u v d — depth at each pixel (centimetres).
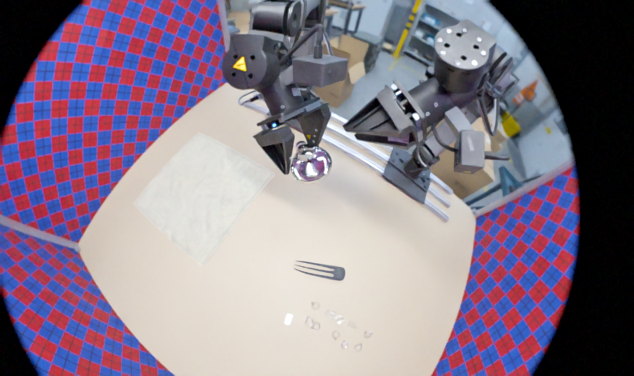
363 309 45.1
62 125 26.1
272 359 39.9
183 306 43.5
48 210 30.9
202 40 50.0
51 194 30.7
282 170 34.0
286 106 25.8
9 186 15.6
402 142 24.9
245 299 45.4
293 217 53.8
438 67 12.5
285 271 48.4
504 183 57.0
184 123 66.6
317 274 47.5
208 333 41.5
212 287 46.0
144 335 39.1
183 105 65.0
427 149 45.0
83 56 20.6
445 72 12.0
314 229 52.8
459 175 111.1
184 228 51.2
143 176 57.3
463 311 41.4
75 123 29.8
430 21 173.4
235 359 39.4
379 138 27.4
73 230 43.0
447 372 31.6
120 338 32.9
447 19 158.9
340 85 146.7
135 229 50.3
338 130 64.2
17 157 16.0
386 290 47.0
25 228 22.7
